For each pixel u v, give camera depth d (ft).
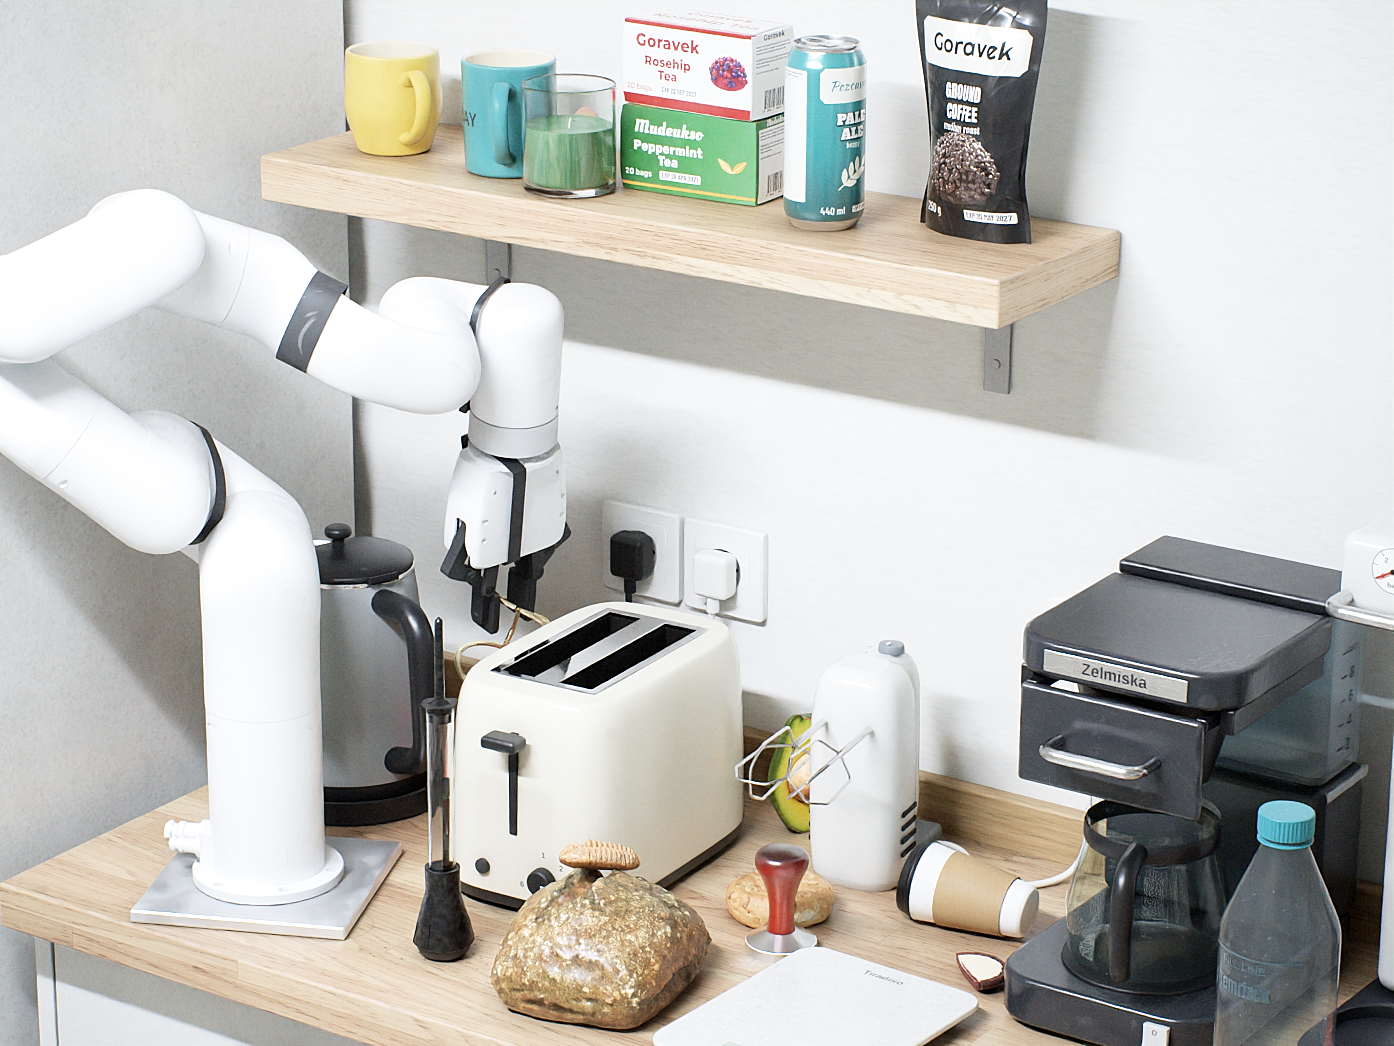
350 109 10.852
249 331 10.112
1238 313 9.989
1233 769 9.836
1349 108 9.663
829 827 10.436
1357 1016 9.544
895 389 10.656
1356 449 9.894
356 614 10.778
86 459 9.880
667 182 10.442
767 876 9.978
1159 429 10.211
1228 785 9.828
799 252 9.915
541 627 10.649
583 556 11.440
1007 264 9.748
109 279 9.672
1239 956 8.664
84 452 9.875
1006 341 10.388
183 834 10.482
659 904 9.781
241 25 10.917
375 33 11.385
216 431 11.141
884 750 10.307
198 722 11.307
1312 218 9.799
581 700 10.108
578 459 11.357
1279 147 9.801
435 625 9.780
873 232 10.061
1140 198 10.067
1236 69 9.814
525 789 10.177
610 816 10.164
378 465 11.810
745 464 11.014
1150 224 10.069
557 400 10.448
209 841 10.357
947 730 10.849
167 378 10.917
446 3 11.206
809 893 10.234
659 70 10.370
